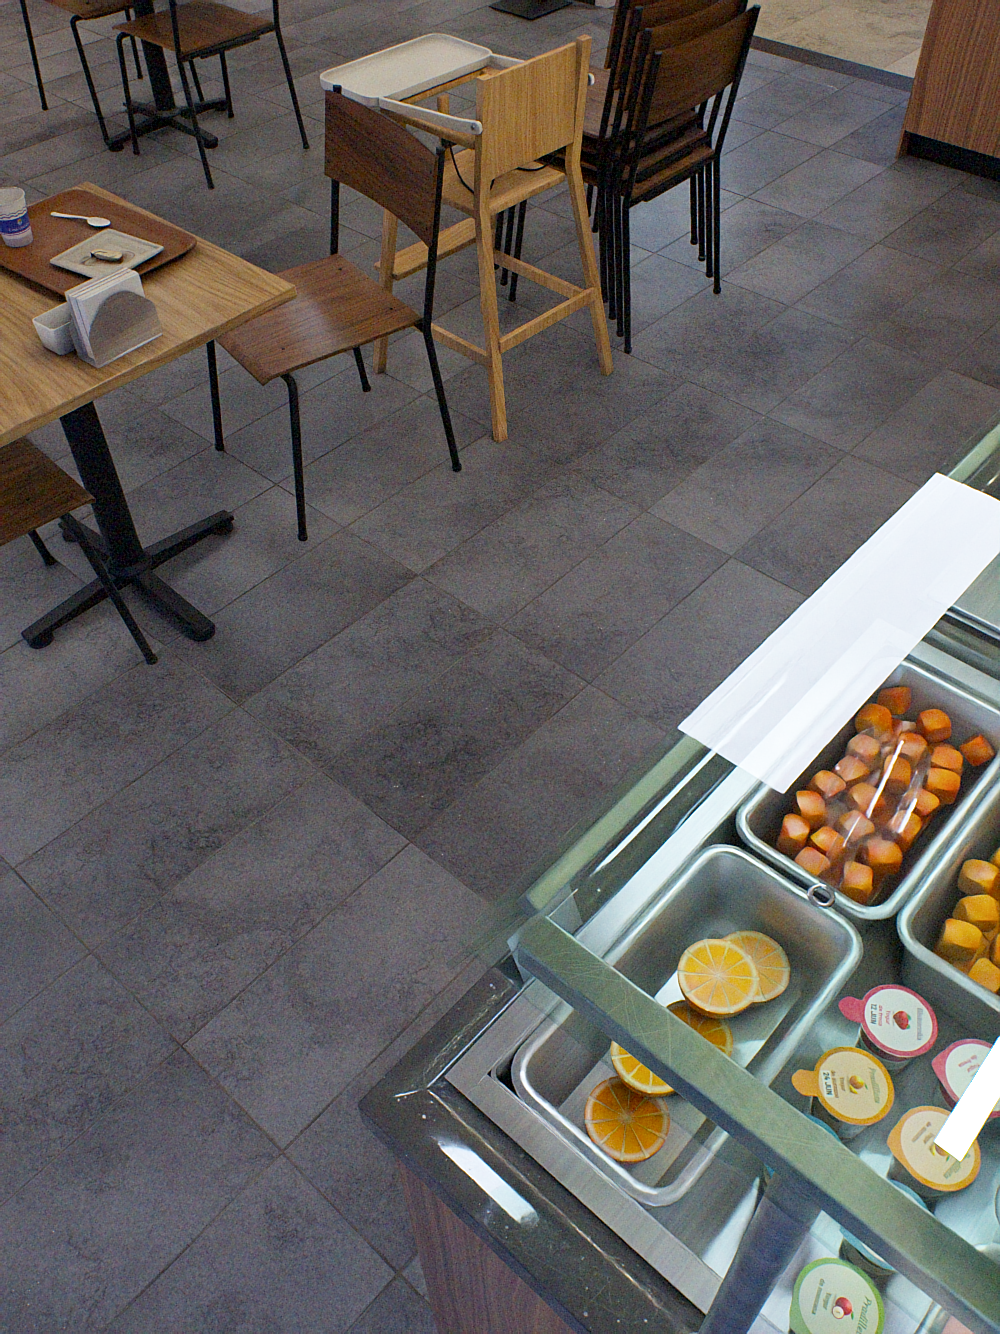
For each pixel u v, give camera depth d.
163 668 2.500
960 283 3.615
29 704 2.431
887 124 4.469
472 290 3.615
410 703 2.423
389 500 2.893
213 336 2.069
